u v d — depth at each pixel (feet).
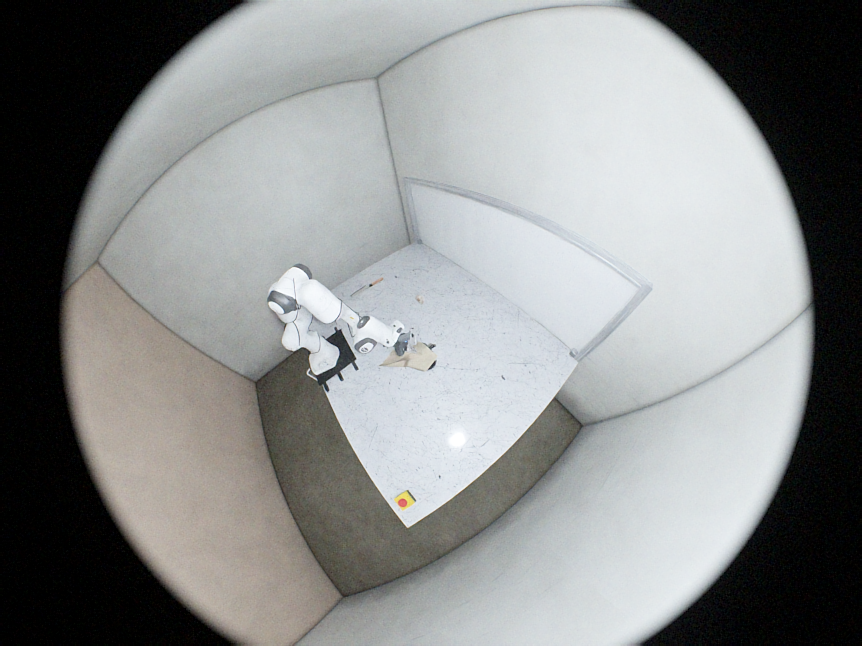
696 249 0.920
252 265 4.143
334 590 1.986
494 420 2.800
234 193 2.634
